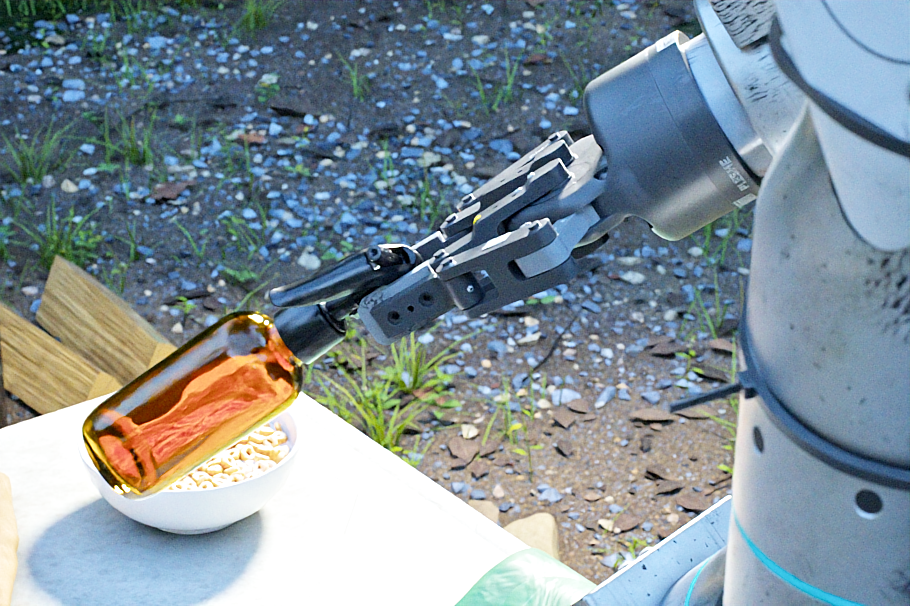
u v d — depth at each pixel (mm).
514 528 2893
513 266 886
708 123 875
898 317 563
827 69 533
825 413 589
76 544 1623
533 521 2904
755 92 857
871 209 546
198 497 1575
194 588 1572
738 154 886
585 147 943
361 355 3501
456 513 1666
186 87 4632
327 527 1647
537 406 3384
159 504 1579
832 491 598
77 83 4620
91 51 4809
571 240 881
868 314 567
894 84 518
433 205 4003
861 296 566
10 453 1743
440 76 4692
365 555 1612
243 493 1589
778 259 588
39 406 3344
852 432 586
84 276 3548
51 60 4759
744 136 881
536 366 3473
